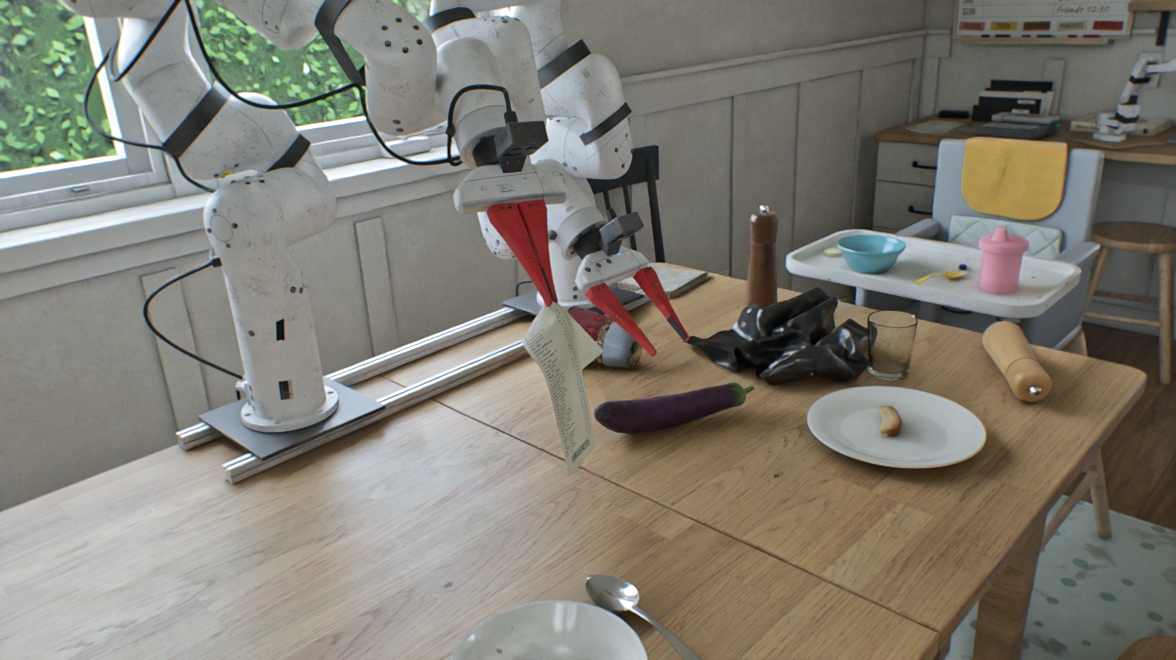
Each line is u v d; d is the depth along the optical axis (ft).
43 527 3.235
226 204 3.350
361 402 3.898
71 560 3.033
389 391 4.201
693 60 8.076
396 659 2.506
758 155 9.193
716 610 2.635
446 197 6.380
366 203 5.849
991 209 6.218
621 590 2.713
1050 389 3.889
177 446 3.780
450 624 2.633
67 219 4.831
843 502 3.139
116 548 3.087
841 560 2.830
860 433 3.551
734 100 8.617
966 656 5.741
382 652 2.535
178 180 5.212
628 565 2.859
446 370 4.402
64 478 4.899
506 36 3.827
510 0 4.013
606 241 3.856
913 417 3.656
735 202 9.023
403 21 2.950
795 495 3.196
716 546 2.932
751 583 2.744
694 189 8.520
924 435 3.511
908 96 11.410
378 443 3.719
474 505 3.235
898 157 10.250
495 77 3.158
